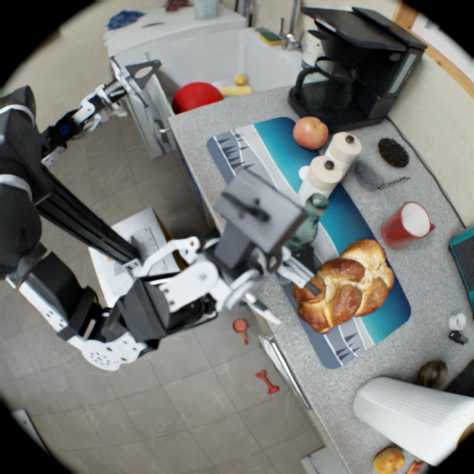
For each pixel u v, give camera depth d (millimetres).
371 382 421
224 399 1206
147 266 273
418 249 531
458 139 469
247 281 253
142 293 250
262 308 257
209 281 234
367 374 445
